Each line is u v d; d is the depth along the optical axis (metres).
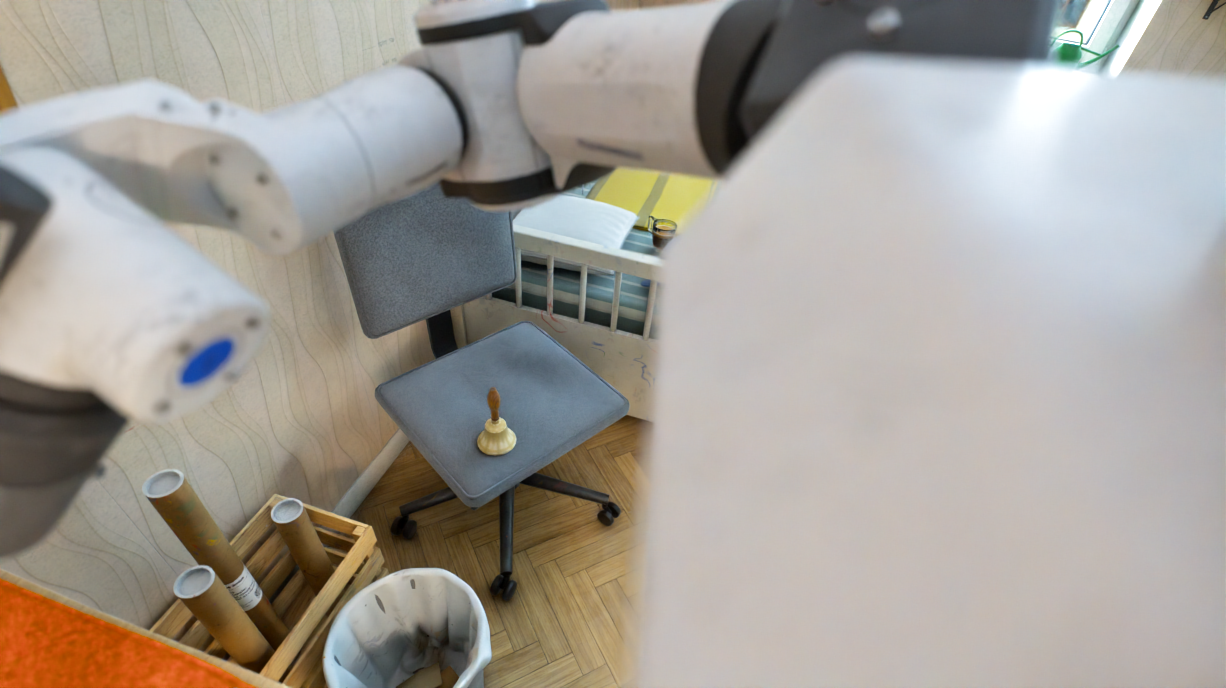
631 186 2.258
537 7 0.341
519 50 0.360
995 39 0.170
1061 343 0.058
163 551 1.011
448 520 1.580
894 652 0.050
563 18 0.344
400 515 1.575
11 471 0.214
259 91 0.966
